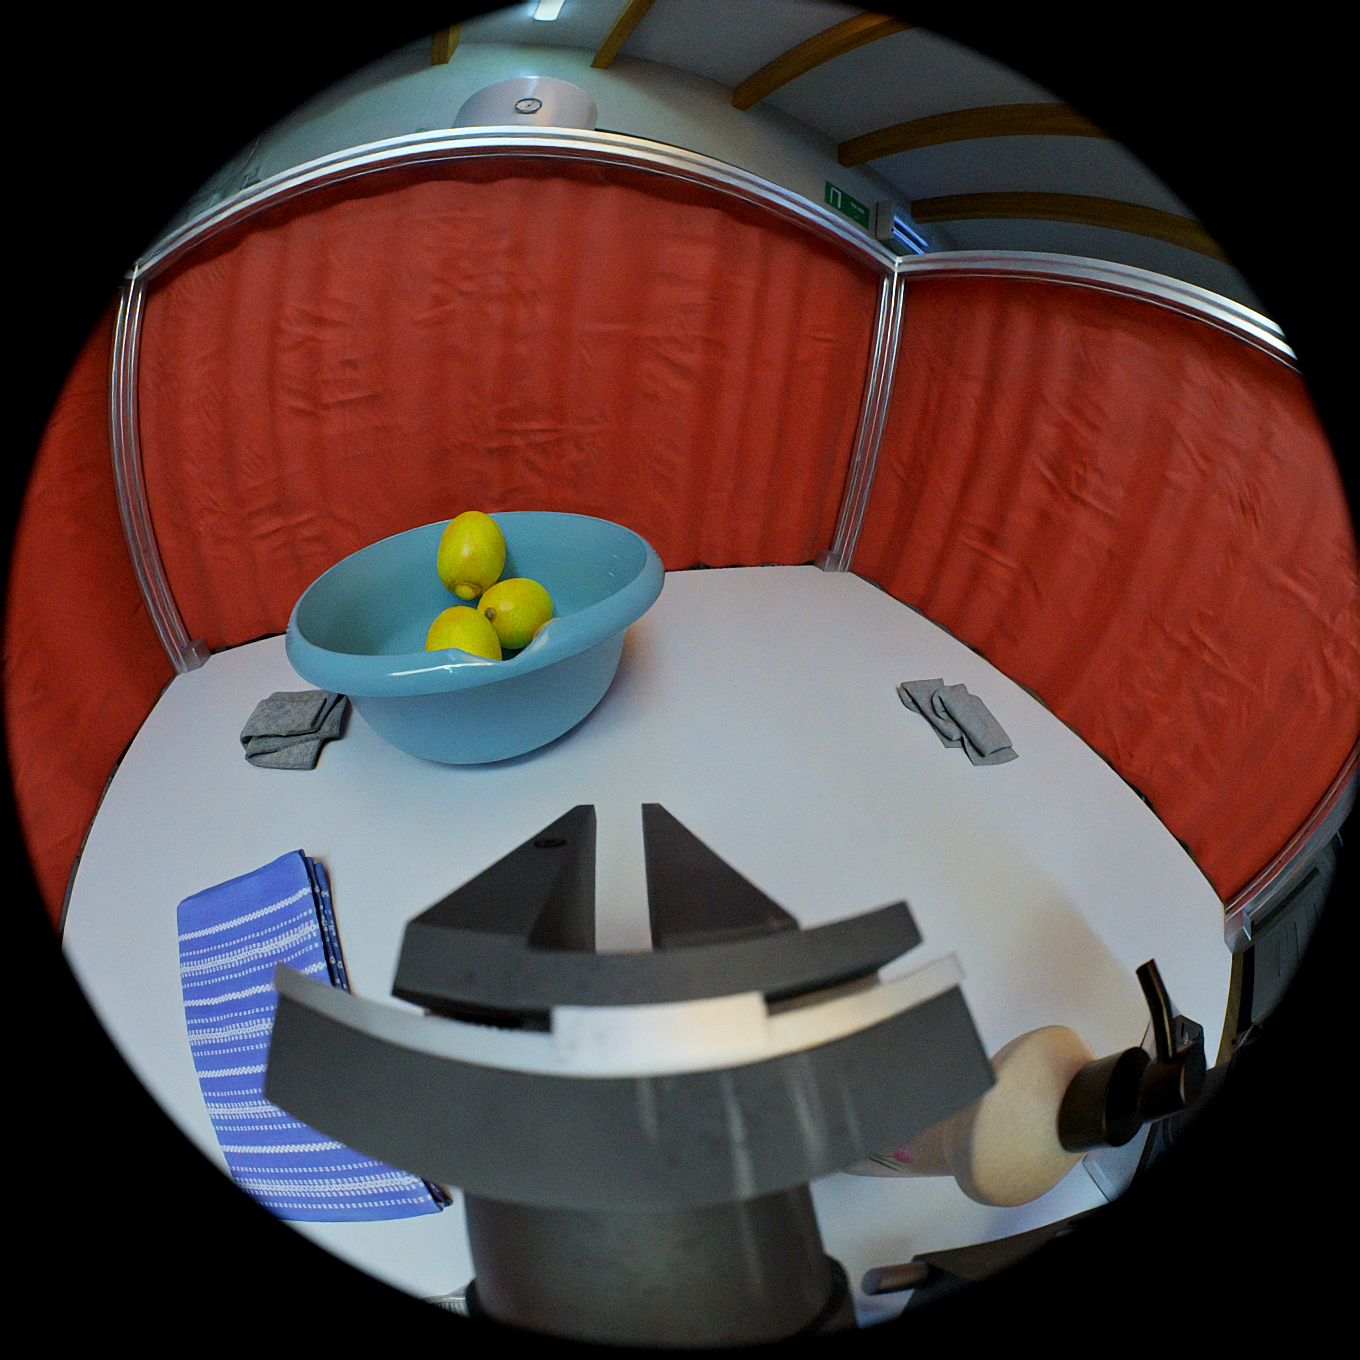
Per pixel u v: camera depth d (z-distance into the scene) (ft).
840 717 1.178
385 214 0.427
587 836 0.348
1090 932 0.473
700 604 1.742
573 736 1.000
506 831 0.736
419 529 1.085
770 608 1.793
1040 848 0.735
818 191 2.209
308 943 0.351
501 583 1.119
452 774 0.830
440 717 0.632
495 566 1.093
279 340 0.534
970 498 1.566
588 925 0.287
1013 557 1.443
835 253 1.195
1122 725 0.980
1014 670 1.517
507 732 0.737
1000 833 0.797
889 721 1.182
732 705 1.178
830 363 1.642
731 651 1.436
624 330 1.244
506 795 0.813
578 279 1.028
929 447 1.700
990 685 1.458
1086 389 0.757
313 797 0.656
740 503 2.025
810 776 0.965
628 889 0.674
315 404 0.816
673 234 0.994
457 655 0.523
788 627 1.652
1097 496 0.922
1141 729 0.878
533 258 0.881
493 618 1.065
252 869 0.431
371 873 0.565
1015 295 0.801
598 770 0.917
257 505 0.867
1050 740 1.150
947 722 1.121
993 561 1.534
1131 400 0.574
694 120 1.195
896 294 1.313
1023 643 1.443
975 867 0.717
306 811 0.618
